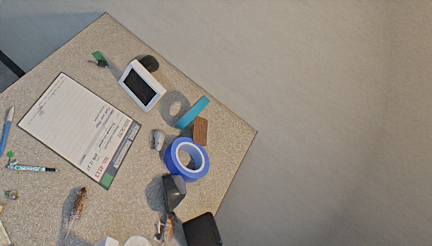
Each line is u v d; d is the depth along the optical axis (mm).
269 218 1414
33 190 909
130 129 1079
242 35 1050
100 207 928
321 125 1057
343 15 867
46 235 861
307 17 915
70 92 1099
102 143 1028
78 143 1009
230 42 1088
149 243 908
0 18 1916
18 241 840
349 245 1243
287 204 1314
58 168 957
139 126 1093
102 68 1190
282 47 997
